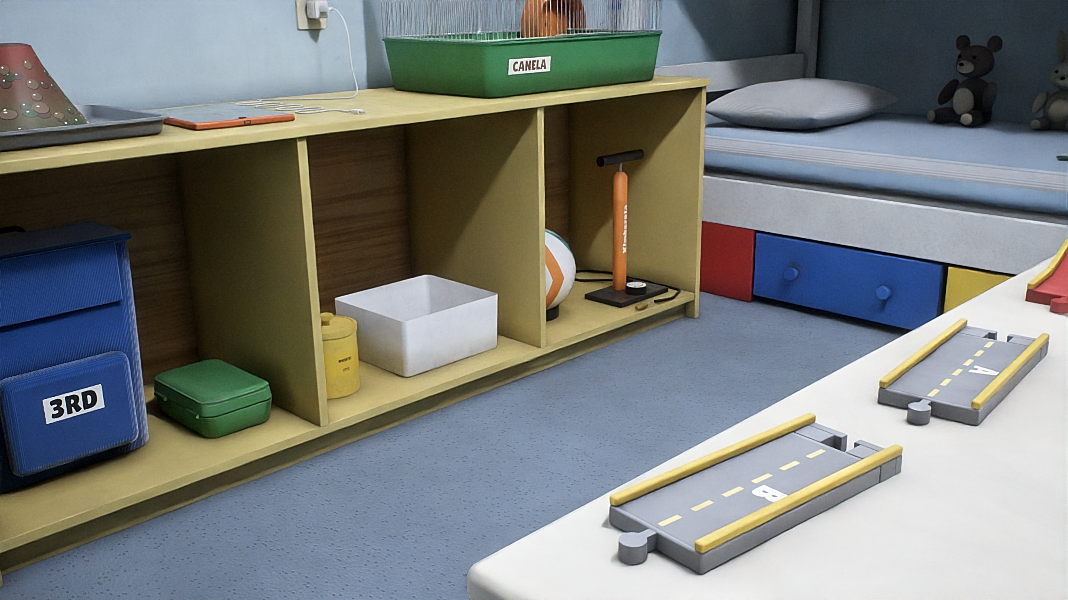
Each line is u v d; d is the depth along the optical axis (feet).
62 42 5.934
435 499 5.544
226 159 6.023
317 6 6.924
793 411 2.358
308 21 7.049
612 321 7.760
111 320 5.403
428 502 5.513
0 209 5.785
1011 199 7.321
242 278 6.202
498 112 6.974
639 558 1.735
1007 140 8.618
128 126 5.017
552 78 7.004
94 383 5.271
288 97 6.921
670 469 2.082
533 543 1.810
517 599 1.664
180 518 5.378
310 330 5.780
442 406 6.747
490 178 7.176
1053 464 2.082
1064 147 8.223
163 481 5.301
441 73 6.879
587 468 5.880
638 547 1.727
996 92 9.410
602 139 8.797
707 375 7.267
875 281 8.042
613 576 1.705
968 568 1.715
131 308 5.493
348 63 7.370
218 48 6.633
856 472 1.945
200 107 6.003
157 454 5.613
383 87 7.633
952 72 10.544
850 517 1.885
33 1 5.780
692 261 8.405
